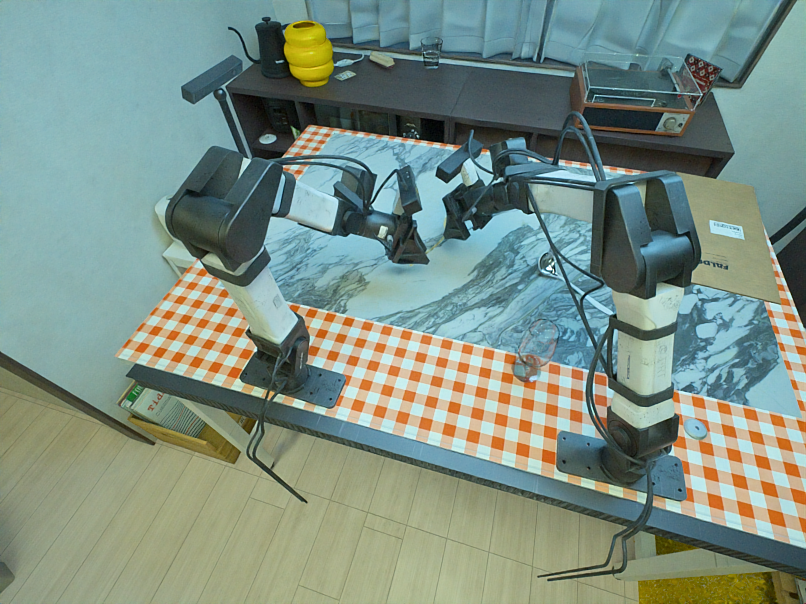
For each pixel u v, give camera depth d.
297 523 1.390
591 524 1.376
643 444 0.532
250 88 1.493
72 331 1.152
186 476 1.490
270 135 1.731
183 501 1.437
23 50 0.902
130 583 1.290
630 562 1.187
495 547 1.338
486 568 1.303
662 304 0.464
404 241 0.756
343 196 0.701
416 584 1.278
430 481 1.469
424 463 0.673
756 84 1.426
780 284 0.880
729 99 1.484
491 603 1.246
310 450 1.544
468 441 0.676
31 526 1.394
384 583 1.281
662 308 0.466
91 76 1.052
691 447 0.666
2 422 1.628
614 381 0.548
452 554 1.327
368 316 0.840
